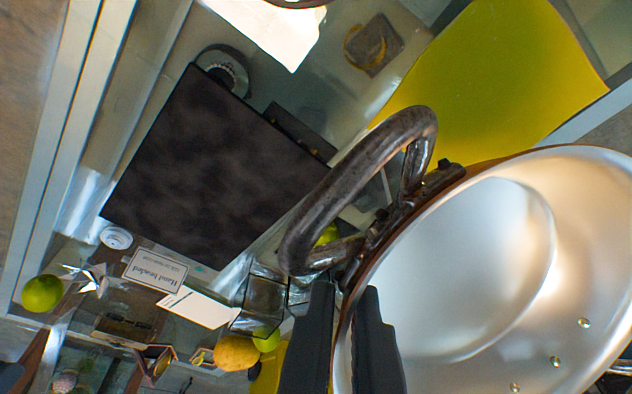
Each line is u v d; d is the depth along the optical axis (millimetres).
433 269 199
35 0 1110
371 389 96
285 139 392
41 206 487
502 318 233
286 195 450
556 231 210
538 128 390
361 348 114
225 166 417
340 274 151
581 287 214
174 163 414
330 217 100
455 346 233
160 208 466
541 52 333
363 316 132
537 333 230
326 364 105
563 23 315
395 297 200
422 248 191
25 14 1138
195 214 474
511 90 358
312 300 143
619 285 196
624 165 143
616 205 173
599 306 207
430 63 340
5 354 2943
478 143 404
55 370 3073
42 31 1174
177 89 350
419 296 205
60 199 478
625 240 184
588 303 212
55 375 3266
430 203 124
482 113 377
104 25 325
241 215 475
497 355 236
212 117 372
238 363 686
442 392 225
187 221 483
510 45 328
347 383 163
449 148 409
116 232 497
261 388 2705
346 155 98
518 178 186
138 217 478
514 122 384
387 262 188
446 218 186
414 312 209
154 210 469
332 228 455
